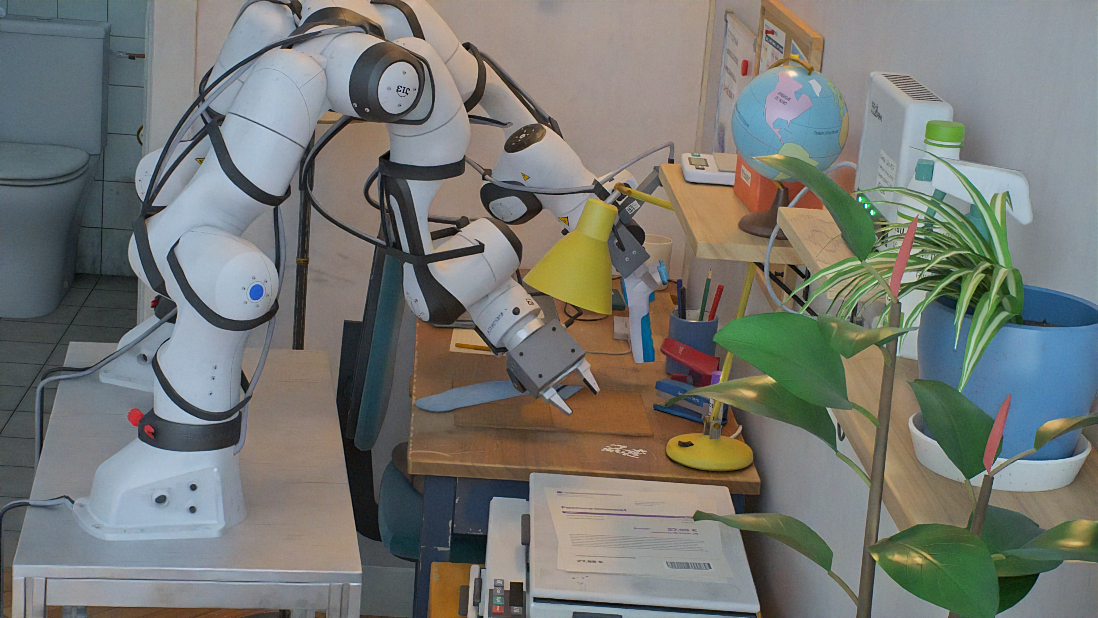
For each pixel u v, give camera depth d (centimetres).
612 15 398.6
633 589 255.9
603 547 268.0
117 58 644.5
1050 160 178.8
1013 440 148.8
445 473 297.4
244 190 267.5
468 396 324.6
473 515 302.9
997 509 130.2
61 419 311.8
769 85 241.5
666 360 347.7
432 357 345.7
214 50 396.9
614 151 405.5
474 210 407.3
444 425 312.4
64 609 358.3
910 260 148.2
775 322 114.6
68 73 626.9
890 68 243.1
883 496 150.8
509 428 313.5
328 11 305.2
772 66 248.1
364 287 410.3
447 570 295.3
